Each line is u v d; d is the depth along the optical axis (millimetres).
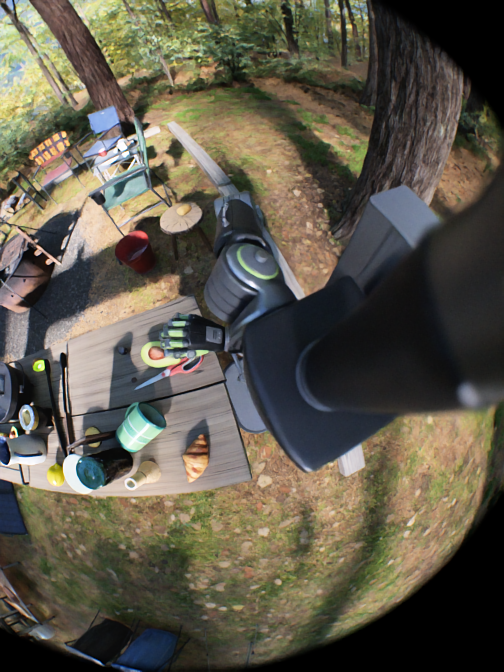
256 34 3264
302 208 1571
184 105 3450
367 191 931
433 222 110
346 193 1484
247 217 342
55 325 1809
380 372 56
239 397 968
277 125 2249
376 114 546
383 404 59
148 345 579
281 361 182
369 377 63
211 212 1805
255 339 197
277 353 186
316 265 1354
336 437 139
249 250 260
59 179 3198
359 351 70
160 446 497
